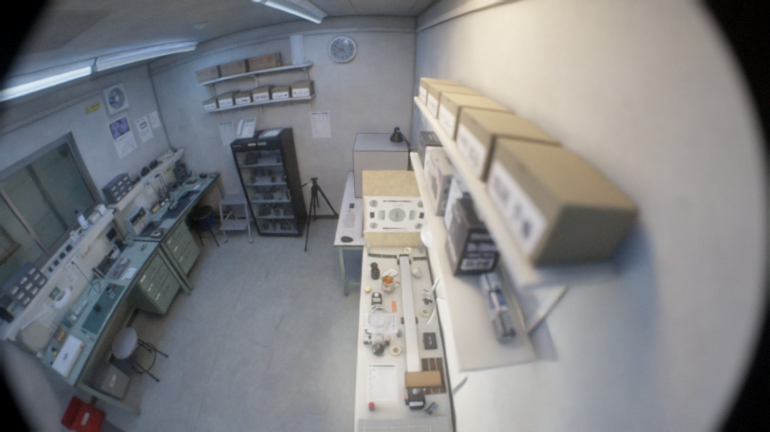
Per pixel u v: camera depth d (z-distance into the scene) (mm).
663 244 192
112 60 879
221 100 2153
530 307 526
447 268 679
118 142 1734
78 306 1133
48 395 714
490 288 578
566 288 393
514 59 532
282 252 2899
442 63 1243
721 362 87
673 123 158
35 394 616
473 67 822
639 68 187
